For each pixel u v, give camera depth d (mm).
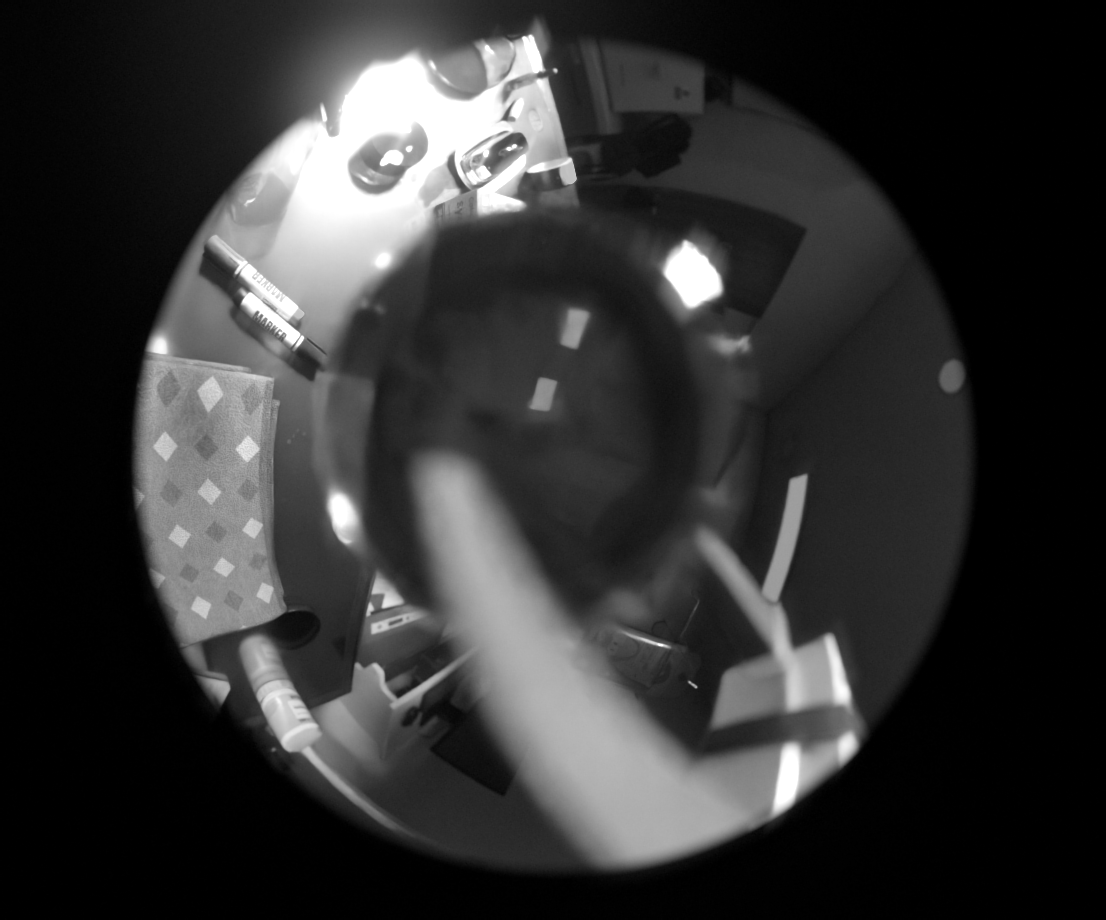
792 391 1900
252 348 100
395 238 183
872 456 702
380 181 117
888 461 560
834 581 750
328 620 234
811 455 1411
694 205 864
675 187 857
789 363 1649
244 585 100
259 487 128
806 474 1399
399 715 386
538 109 168
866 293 562
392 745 345
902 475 439
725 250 1058
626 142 491
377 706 396
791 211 552
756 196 619
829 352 1208
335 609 249
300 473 187
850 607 538
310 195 68
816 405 1427
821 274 757
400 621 731
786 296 1121
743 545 2158
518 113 143
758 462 2361
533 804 315
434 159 143
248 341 93
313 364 162
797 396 1785
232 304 62
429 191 173
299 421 174
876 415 686
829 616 658
